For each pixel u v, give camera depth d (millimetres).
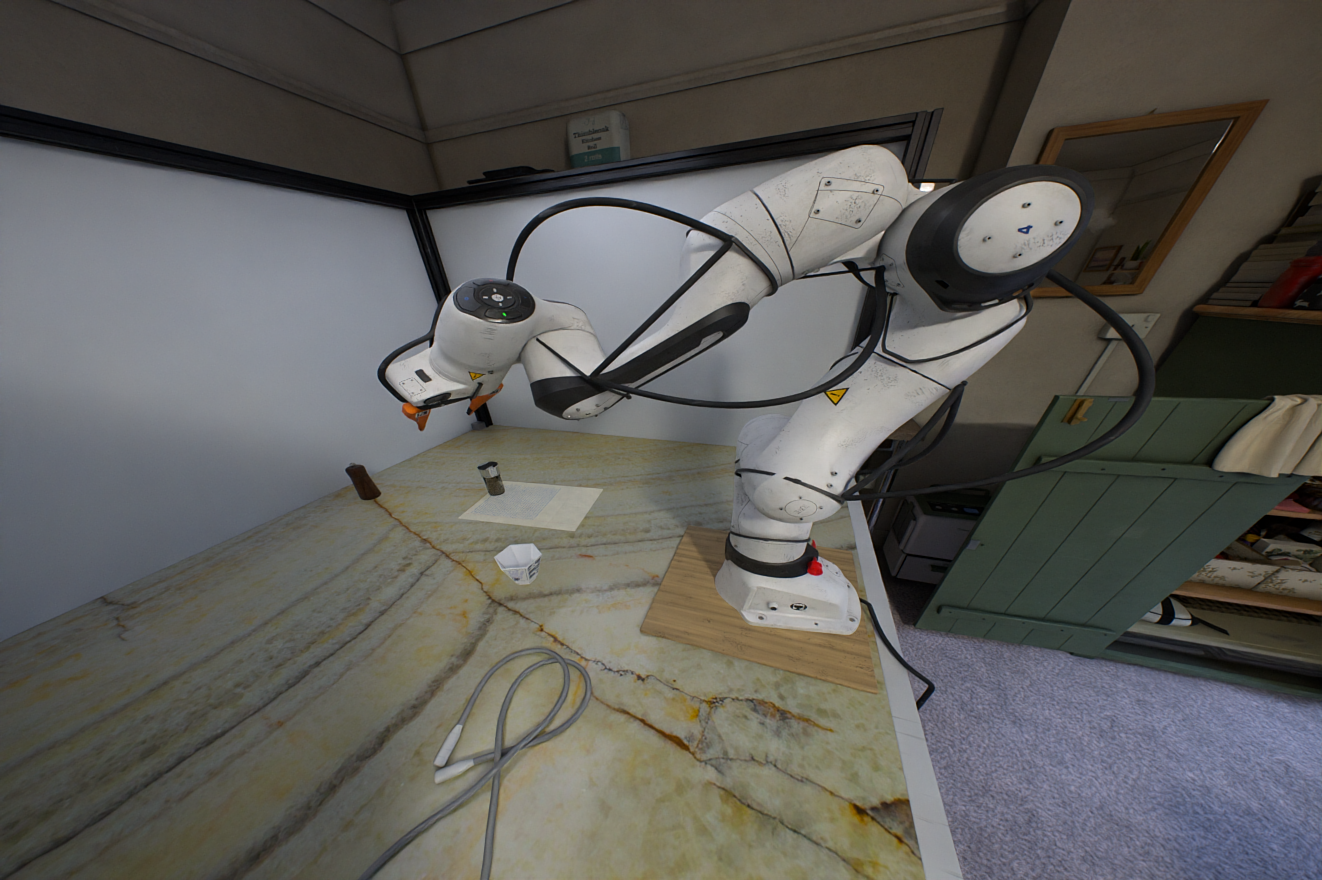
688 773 426
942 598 1254
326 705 515
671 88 1357
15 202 591
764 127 1347
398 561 793
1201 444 830
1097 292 1104
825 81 1240
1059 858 849
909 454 1558
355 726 488
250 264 853
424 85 1599
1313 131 864
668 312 1107
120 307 699
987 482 331
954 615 1262
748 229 333
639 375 408
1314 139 869
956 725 1109
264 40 1180
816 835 374
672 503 961
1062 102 949
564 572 741
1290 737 1045
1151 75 888
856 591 654
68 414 666
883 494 376
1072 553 1050
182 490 811
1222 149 901
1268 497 856
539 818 395
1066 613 1167
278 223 886
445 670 556
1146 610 1093
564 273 1143
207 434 833
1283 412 763
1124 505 943
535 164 1636
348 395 1091
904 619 1460
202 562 818
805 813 390
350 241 1032
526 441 1410
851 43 1166
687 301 367
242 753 464
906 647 1349
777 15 1193
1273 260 919
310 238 948
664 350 383
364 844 382
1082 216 259
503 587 710
